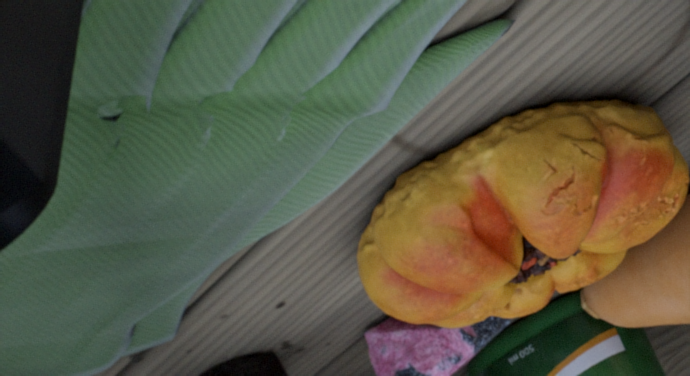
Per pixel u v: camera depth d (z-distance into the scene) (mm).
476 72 415
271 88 361
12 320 405
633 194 458
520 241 471
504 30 391
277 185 400
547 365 634
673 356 726
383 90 385
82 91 323
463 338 559
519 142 437
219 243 418
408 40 371
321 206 452
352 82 375
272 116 371
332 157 410
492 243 454
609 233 468
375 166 442
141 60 323
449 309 471
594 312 610
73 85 320
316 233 469
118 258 395
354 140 407
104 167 347
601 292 600
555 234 442
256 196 400
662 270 572
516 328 645
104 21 305
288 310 519
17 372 440
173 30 319
